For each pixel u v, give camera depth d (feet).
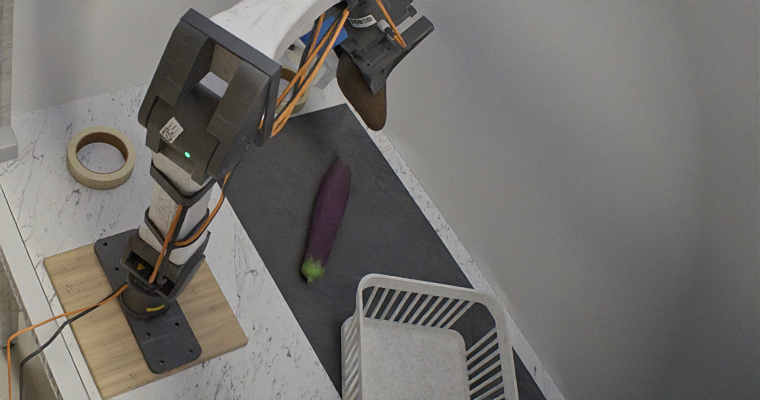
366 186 3.923
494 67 3.332
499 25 3.237
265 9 2.111
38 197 3.499
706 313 2.609
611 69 2.771
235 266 3.491
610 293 3.030
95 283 3.243
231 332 3.233
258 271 3.500
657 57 2.570
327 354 3.313
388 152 4.100
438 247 3.783
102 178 3.535
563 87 3.010
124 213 3.541
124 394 3.033
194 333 3.197
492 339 3.520
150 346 3.088
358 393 2.921
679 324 2.734
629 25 2.643
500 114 3.374
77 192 3.558
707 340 2.625
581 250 3.128
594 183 2.984
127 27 3.606
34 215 3.439
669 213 2.680
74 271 3.256
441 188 3.870
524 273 3.475
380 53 2.866
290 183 3.835
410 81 3.873
